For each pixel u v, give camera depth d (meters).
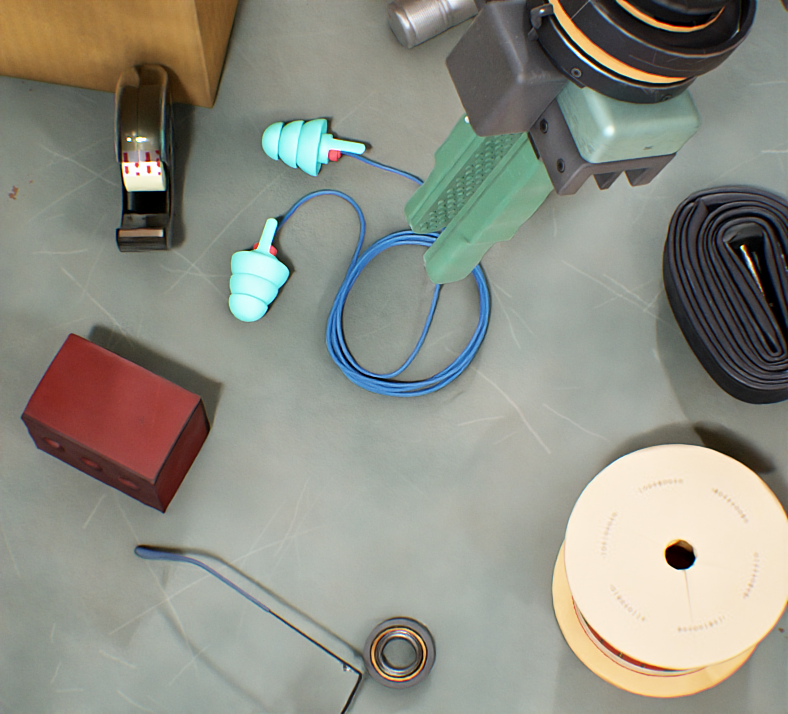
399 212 1.088
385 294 1.071
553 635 1.009
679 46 0.633
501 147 0.738
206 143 1.102
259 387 1.054
